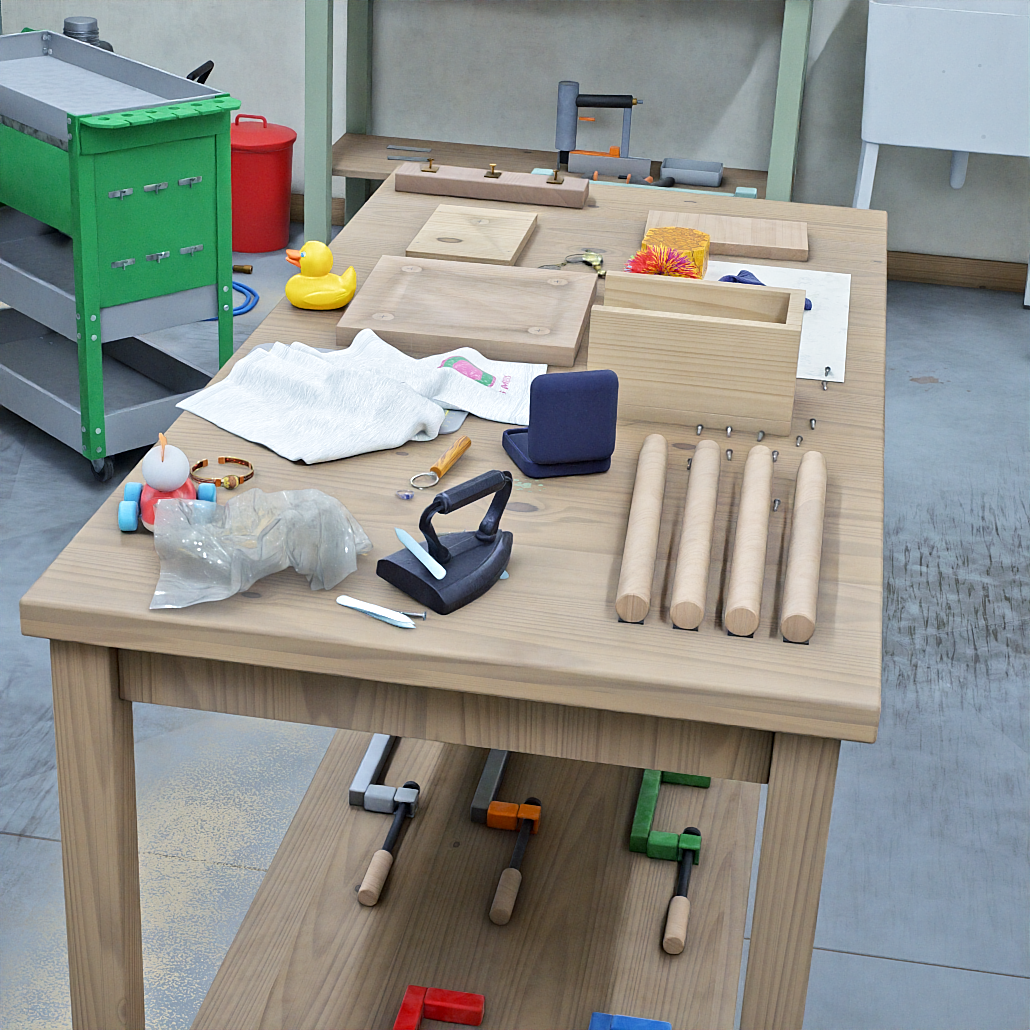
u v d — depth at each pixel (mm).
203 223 4064
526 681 1822
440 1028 2346
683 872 2618
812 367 2536
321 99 5171
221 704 1935
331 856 2649
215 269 4124
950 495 4308
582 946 2500
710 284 2409
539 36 5544
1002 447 4566
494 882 2614
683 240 2824
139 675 1937
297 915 2529
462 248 2859
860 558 2044
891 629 3737
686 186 5311
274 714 1930
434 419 2261
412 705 1899
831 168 5559
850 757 3319
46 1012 2641
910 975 2801
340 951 2468
